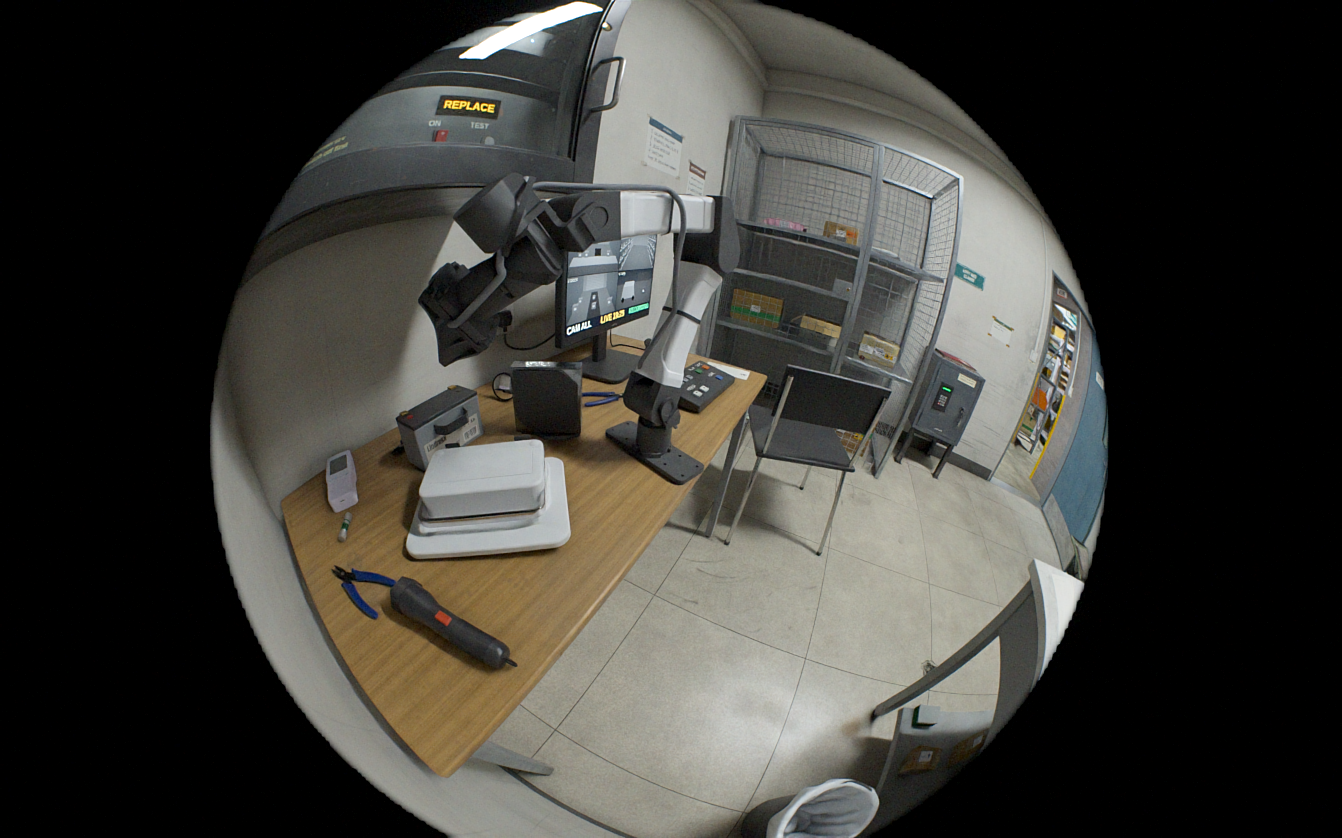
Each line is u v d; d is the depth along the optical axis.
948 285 1.253
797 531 1.513
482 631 0.288
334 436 0.470
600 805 0.522
